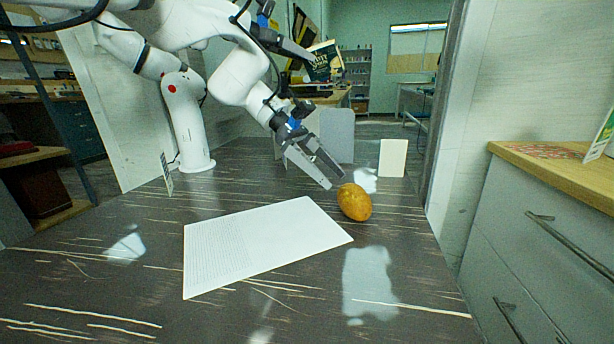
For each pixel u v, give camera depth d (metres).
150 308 0.331
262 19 0.594
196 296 0.347
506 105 0.682
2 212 1.470
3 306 0.351
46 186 1.783
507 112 0.688
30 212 1.765
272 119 0.544
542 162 0.527
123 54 0.690
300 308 0.324
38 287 0.378
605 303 0.397
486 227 0.720
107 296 0.354
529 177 0.558
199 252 0.435
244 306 0.329
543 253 0.510
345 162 0.846
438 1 5.364
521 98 0.669
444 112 0.721
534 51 0.627
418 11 5.500
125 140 1.015
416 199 0.594
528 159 0.548
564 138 0.687
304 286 0.358
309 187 0.678
